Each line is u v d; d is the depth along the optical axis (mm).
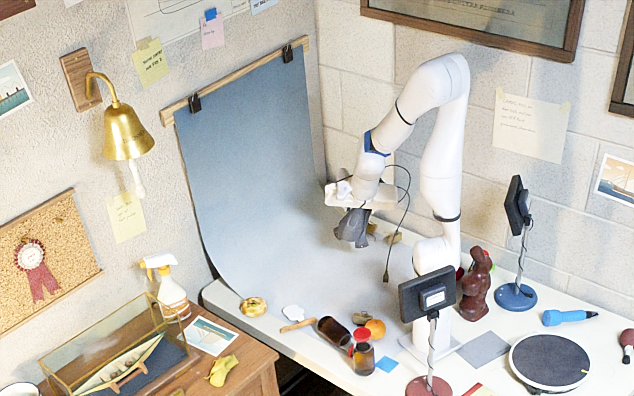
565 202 1861
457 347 1889
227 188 2090
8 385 1755
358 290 2116
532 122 1791
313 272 2200
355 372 1880
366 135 1688
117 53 1668
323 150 2387
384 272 2163
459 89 1424
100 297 1953
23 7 1450
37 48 1524
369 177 1751
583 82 1644
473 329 1949
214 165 2013
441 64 1398
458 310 2010
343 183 1877
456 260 1675
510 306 1978
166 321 1765
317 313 2062
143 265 1872
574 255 1937
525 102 1773
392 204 1930
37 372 1905
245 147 2072
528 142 1829
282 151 2196
